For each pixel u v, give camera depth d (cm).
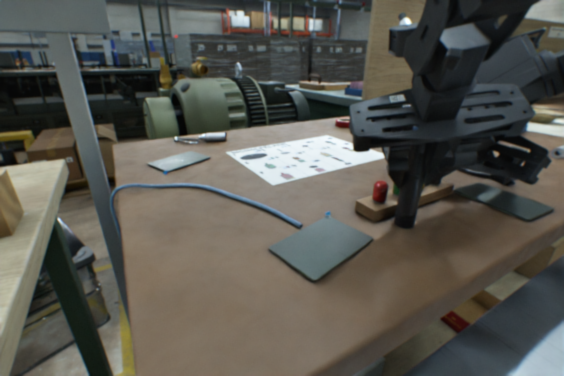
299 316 23.7
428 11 19.3
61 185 57.6
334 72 321.0
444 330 99.1
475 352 33.6
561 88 27.2
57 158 223.1
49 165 62.4
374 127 26.3
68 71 61.9
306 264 29.1
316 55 302.4
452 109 24.4
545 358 32.9
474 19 17.4
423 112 25.4
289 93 134.4
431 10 18.9
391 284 27.1
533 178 35.2
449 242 33.2
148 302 25.0
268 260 30.2
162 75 128.0
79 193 239.3
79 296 70.9
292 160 59.4
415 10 110.7
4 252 34.6
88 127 67.2
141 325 22.9
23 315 29.5
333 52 312.1
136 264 29.6
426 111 24.8
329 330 22.5
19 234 38.1
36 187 51.9
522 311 39.0
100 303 121.0
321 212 39.6
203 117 103.3
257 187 47.2
